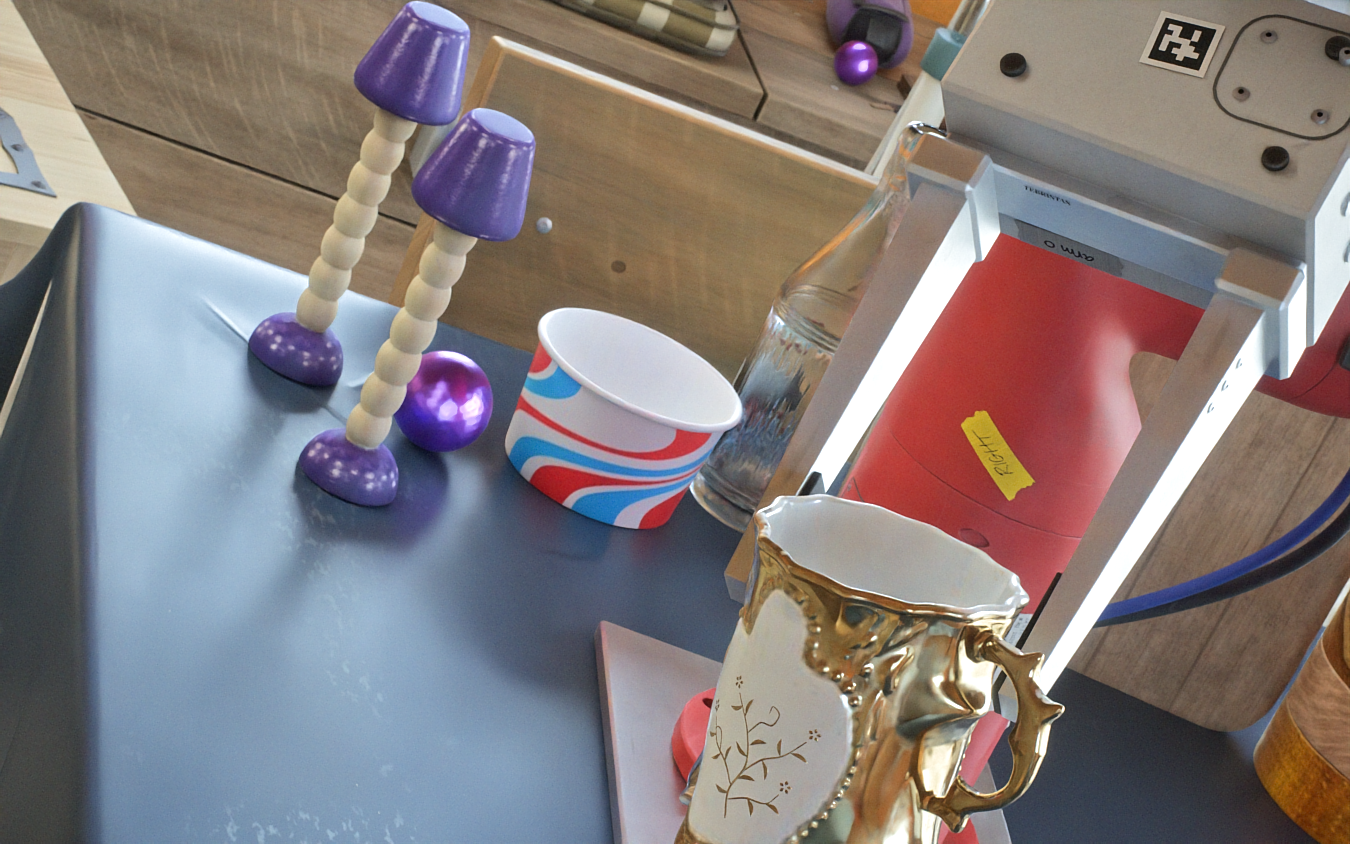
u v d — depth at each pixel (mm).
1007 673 734
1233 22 816
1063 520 1260
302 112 3257
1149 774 1534
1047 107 811
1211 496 1561
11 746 1290
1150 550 1573
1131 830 1476
